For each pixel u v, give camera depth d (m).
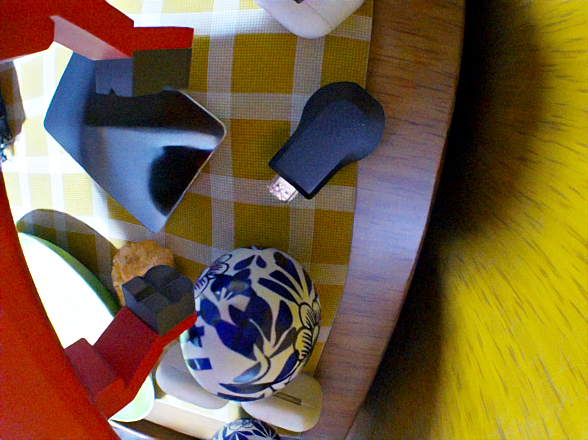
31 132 0.188
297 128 0.156
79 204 0.203
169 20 0.150
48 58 0.165
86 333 0.247
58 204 0.206
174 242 0.201
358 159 0.157
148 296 0.092
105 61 0.058
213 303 0.126
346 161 0.157
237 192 0.183
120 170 0.179
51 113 0.171
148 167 0.176
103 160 0.178
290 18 0.126
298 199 0.179
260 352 0.117
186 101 0.159
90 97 0.164
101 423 0.064
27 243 0.218
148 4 0.147
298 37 0.147
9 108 0.183
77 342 0.082
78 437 0.056
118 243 0.209
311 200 0.178
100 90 0.063
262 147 0.171
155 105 0.162
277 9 0.126
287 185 0.168
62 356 0.051
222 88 0.162
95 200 0.199
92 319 0.237
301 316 0.134
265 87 0.159
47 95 0.175
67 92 0.165
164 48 0.057
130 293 0.090
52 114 0.172
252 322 0.121
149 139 0.169
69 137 0.176
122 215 0.200
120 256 0.195
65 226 0.212
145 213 0.187
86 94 0.164
